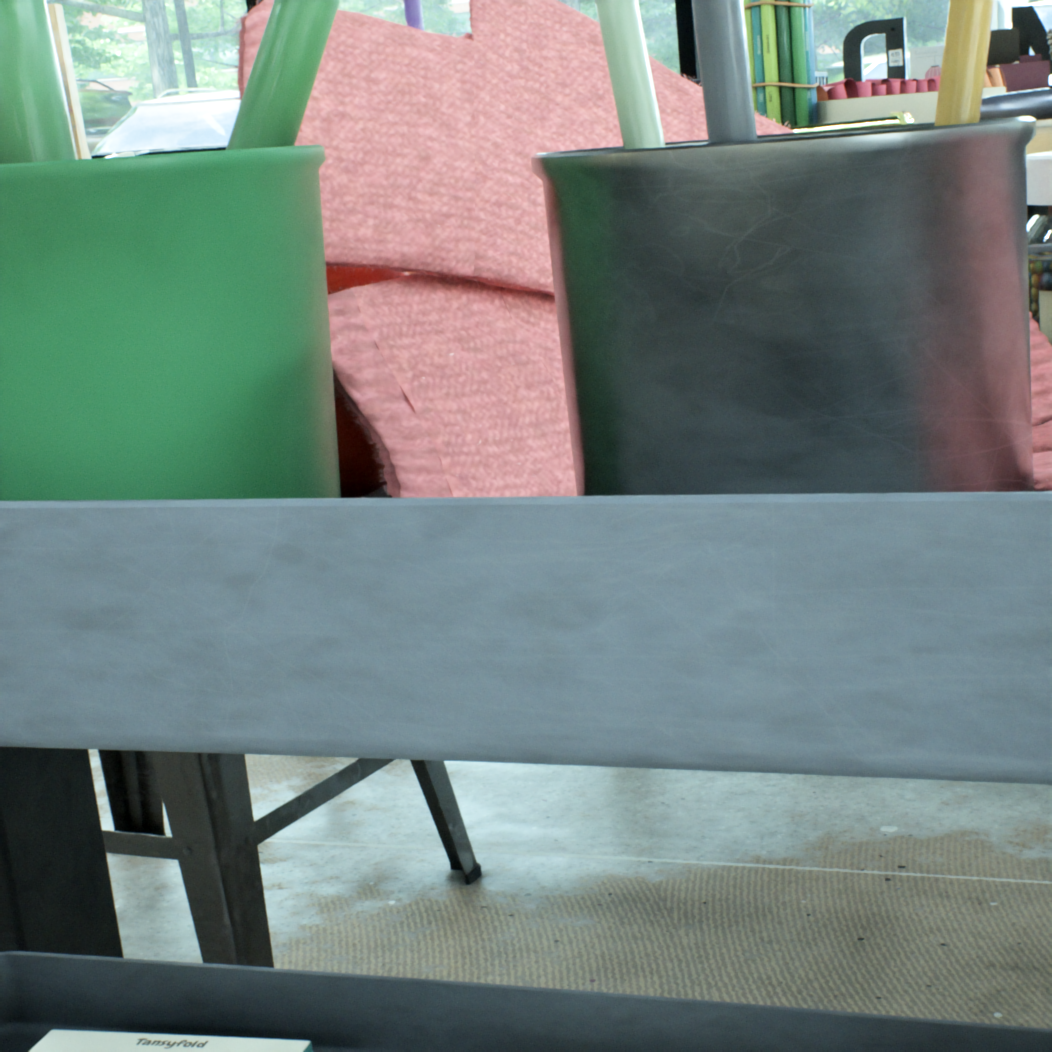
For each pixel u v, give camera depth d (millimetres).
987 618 253
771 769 270
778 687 264
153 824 2232
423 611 277
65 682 299
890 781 2262
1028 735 256
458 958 1858
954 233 309
